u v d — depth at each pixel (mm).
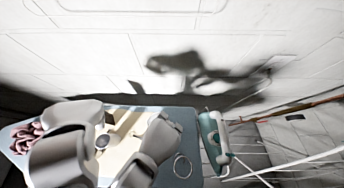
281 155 1010
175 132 215
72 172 105
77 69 425
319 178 734
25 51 340
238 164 1109
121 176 135
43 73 461
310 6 208
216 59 353
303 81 467
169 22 246
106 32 276
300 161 409
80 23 254
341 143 636
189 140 442
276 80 464
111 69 419
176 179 377
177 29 261
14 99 794
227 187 1015
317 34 265
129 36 285
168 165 398
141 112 506
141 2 212
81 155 110
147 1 210
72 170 104
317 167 693
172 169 392
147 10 225
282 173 995
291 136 930
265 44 296
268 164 1107
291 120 621
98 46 316
